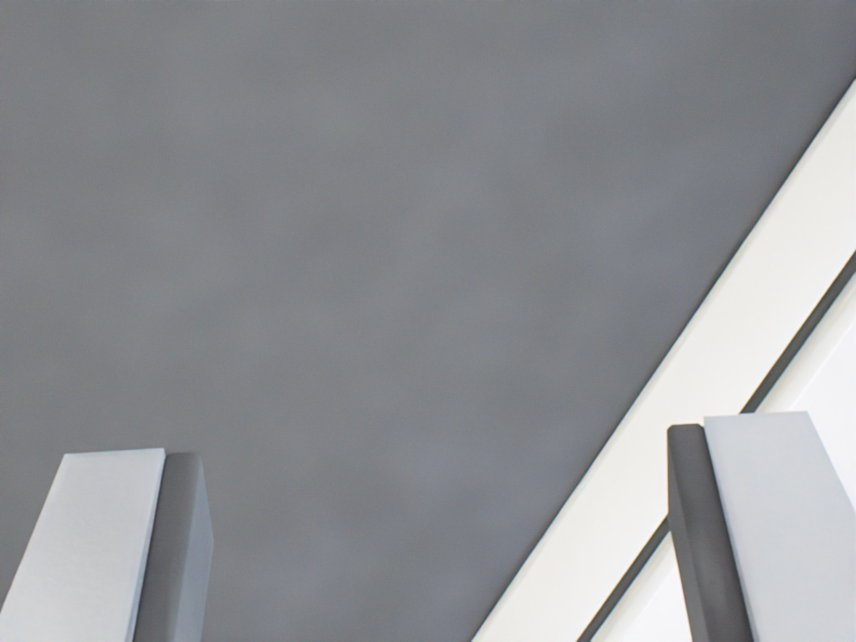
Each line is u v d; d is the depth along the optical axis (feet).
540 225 0.512
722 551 0.313
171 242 0.488
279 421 0.528
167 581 0.320
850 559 0.304
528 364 0.537
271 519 0.546
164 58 0.460
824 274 0.541
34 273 0.484
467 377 0.534
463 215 0.504
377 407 0.533
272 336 0.512
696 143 0.509
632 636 0.736
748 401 0.569
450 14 0.471
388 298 0.513
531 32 0.479
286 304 0.507
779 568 0.304
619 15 0.482
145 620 0.312
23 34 0.448
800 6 0.493
